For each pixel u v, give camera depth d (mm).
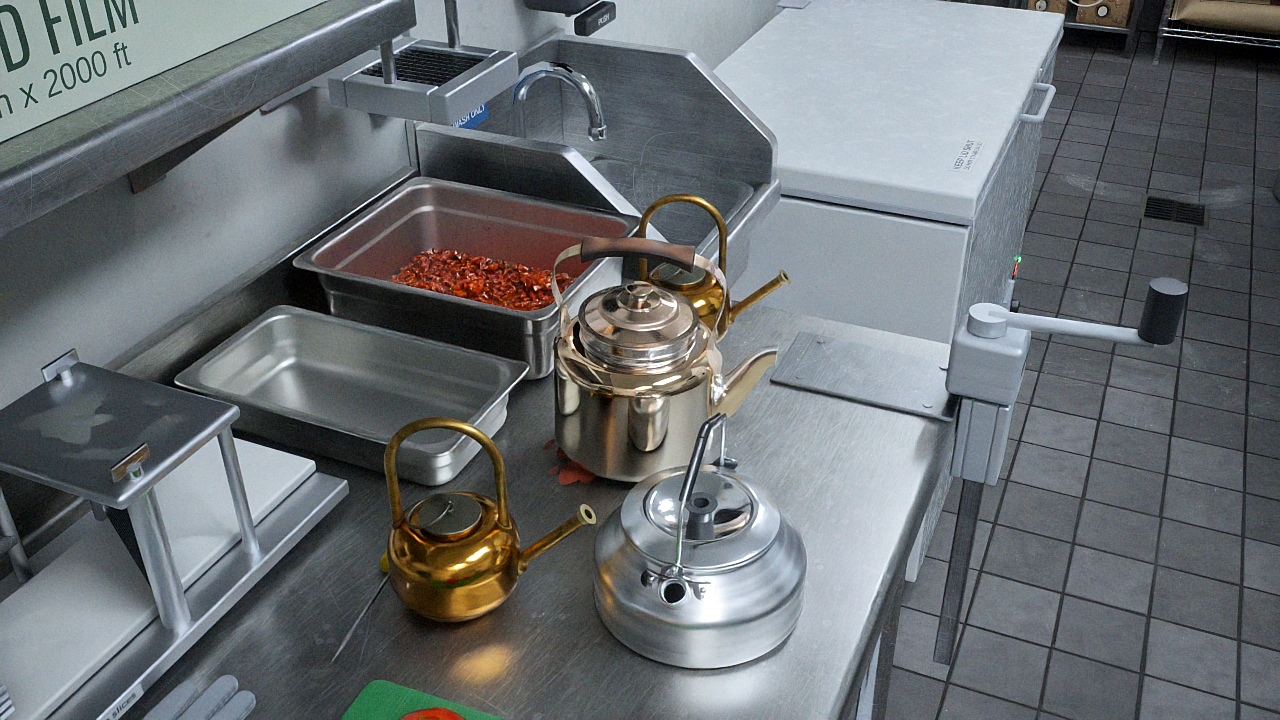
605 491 1155
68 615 961
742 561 939
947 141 2055
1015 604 2310
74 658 922
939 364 1331
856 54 2447
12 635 943
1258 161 4093
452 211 1528
